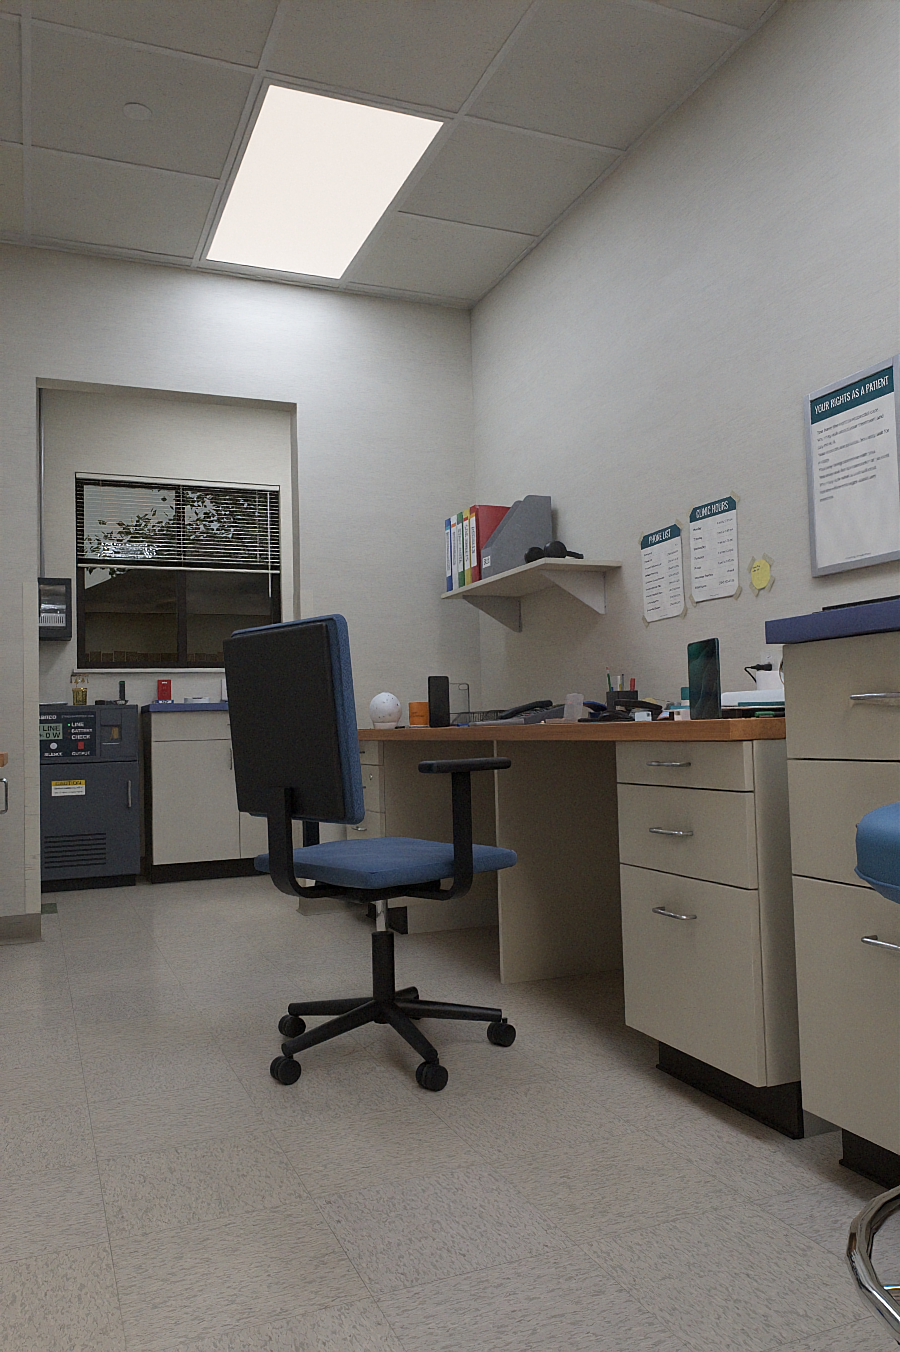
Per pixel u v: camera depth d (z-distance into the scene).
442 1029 2.487
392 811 3.660
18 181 3.395
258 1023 2.582
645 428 3.249
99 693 5.356
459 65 2.863
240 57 2.803
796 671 1.657
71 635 5.127
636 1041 2.351
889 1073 1.483
